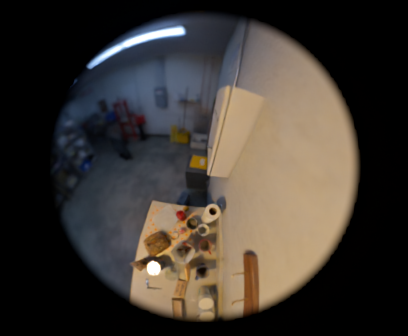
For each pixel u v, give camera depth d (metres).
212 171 0.497
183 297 0.198
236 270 0.213
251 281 0.109
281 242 0.113
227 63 0.746
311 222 0.071
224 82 0.917
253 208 0.250
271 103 0.190
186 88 1.948
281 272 0.071
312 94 0.066
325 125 0.060
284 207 0.138
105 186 1.356
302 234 0.078
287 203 0.133
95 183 1.308
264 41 0.111
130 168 1.861
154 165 2.057
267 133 0.221
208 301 0.149
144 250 0.377
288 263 0.072
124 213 1.135
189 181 1.551
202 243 0.482
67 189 0.737
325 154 0.066
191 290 0.243
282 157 0.165
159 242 0.396
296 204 0.112
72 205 0.687
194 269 0.353
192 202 1.550
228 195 0.503
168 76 1.656
